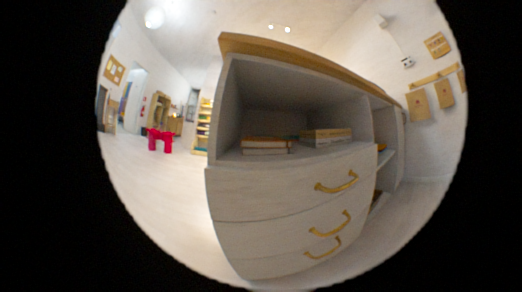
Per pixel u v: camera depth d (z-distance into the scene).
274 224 0.123
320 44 2.258
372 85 0.346
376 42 0.965
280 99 0.499
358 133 0.393
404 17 0.417
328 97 0.447
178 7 0.845
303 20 1.646
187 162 1.128
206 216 0.347
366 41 1.129
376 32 0.922
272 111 0.774
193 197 0.482
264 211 0.128
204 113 1.997
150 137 0.917
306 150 0.290
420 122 0.458
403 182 0.436
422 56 0.377
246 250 0.077
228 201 0.115
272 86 0.354
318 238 0.130
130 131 0.926
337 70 0.263
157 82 1.979
